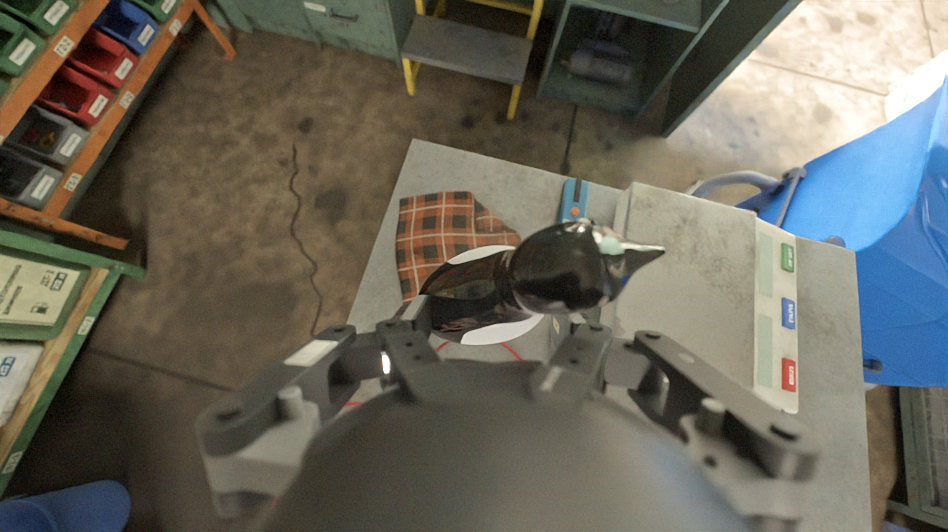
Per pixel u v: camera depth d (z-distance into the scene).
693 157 1.589
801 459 0.062
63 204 1.117
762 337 0.444
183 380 1.226
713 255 0.454
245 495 0.073
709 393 0.080
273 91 1.585
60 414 1.176
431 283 0.171
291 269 1.357
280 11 1.505
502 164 0.552
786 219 0.931
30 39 0.949
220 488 0.071
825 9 1.913
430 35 1.412
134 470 1.141
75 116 1.114
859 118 1.704
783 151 1.624
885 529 1.183
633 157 1.574
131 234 1.367
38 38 0.965
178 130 1.507
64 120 1.088
